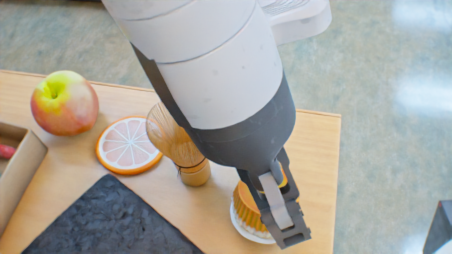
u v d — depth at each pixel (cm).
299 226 24.9
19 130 40.6
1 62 181.1
